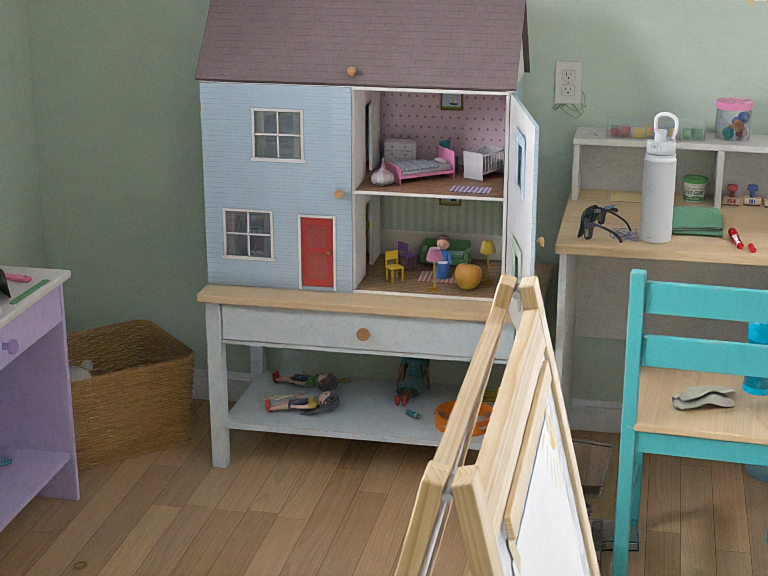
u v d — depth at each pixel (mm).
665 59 3543
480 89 3287
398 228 3781
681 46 3525
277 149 3429
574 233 3255
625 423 2944
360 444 3819
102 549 3258
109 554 3235
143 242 4007
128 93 3870
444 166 3532
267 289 3545
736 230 3214
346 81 3345
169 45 3801
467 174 3547
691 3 3486
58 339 3353
